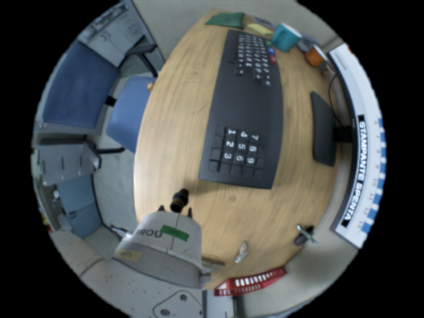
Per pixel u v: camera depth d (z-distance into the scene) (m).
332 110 0.144
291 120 0.166
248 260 0.200
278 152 0.153
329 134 0.153
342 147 0.160
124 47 0.551
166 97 0.166
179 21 0.220
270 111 0.149
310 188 0.179
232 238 0.189
